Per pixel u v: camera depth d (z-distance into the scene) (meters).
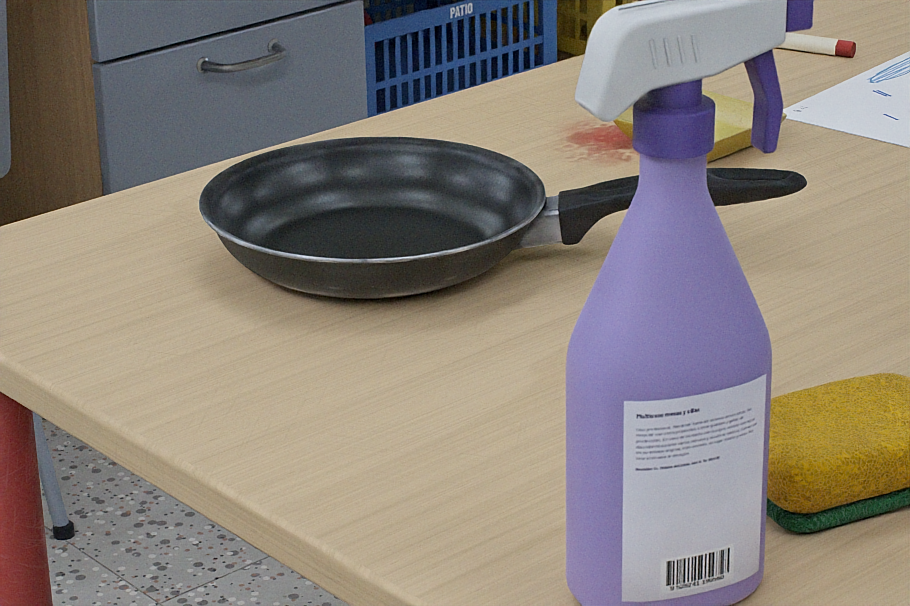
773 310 1.276
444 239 1.372
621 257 0.929
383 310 1.287
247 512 1.084
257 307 1.294
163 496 2.581
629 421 0.933
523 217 1.355
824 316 1.268
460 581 1.013
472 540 1.046
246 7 2.849
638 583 0.963
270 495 1.089
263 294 1.311
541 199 1.332
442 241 1.369
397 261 1.254
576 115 1.588
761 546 0.988
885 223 1.393
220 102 2.866
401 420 1.160
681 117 0.900
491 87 1.648
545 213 1.333
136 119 2.788
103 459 2.667
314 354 1.235
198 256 1.365
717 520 0.962
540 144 1.535
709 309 0.929
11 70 2.895
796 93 1.623
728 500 0.961
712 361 0.933
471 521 1.062
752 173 1.337
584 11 3.964
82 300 1.308
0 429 1.379
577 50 3.740
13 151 2.952
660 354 0.925
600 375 0.932
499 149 1.528
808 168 1.483
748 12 0.898
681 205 0.917
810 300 1.288
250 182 1.396
